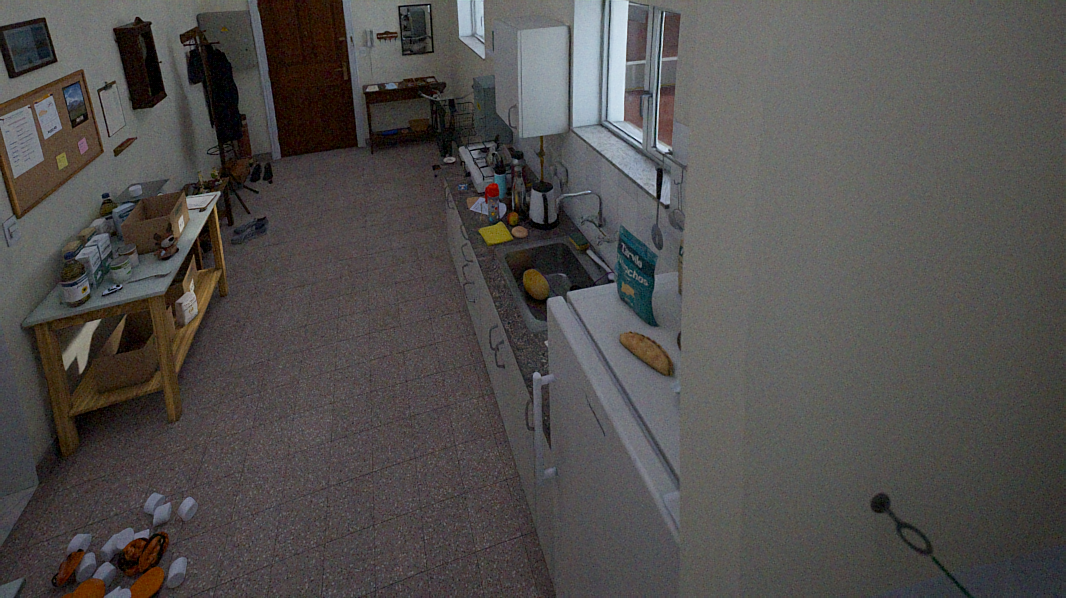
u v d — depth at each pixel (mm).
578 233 2548
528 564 2073
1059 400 694
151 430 2697
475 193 3041
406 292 3485
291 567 2111
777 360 575
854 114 519
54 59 2748
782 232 535
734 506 624
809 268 555
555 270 2557
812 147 517
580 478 1286
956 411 658
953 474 682
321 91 5720
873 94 518
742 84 514
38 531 2336
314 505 2299
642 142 2253
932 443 661
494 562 2081
